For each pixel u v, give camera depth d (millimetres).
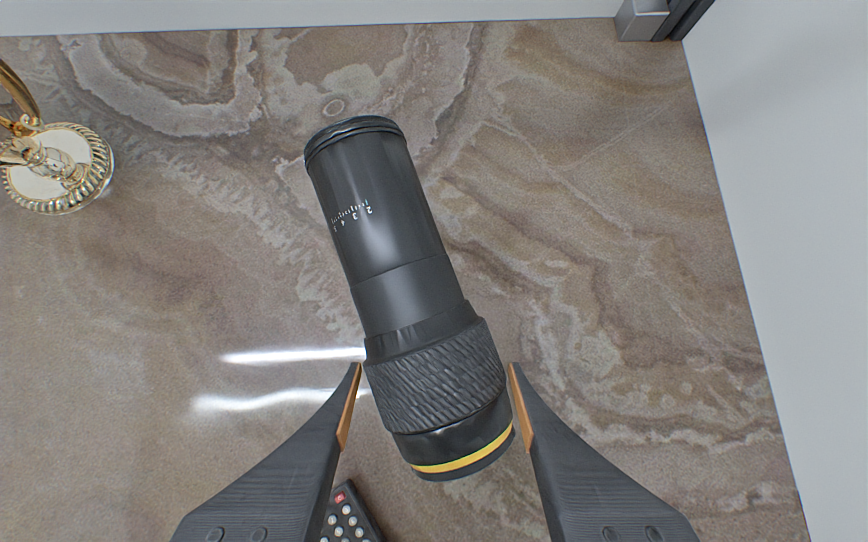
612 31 413
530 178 370
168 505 297
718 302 346
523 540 297
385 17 399
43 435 306
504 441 154
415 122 381
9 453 302
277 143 372
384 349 149
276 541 94
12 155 291
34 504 294
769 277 325
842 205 265
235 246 346
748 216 342
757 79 325
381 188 152
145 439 307
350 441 311
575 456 117
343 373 323
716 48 367
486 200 363
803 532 304
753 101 330
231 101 381
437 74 395
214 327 329
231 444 308
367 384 321
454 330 149
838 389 275
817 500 295
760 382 330
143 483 300
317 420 131
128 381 317
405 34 405
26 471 299
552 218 361
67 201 339
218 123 375
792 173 299
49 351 321
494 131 381
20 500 295
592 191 368
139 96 380
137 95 380
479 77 395
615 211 364
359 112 382
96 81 382
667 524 98
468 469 145
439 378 141
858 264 258
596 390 325
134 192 356
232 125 375
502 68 399
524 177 370
